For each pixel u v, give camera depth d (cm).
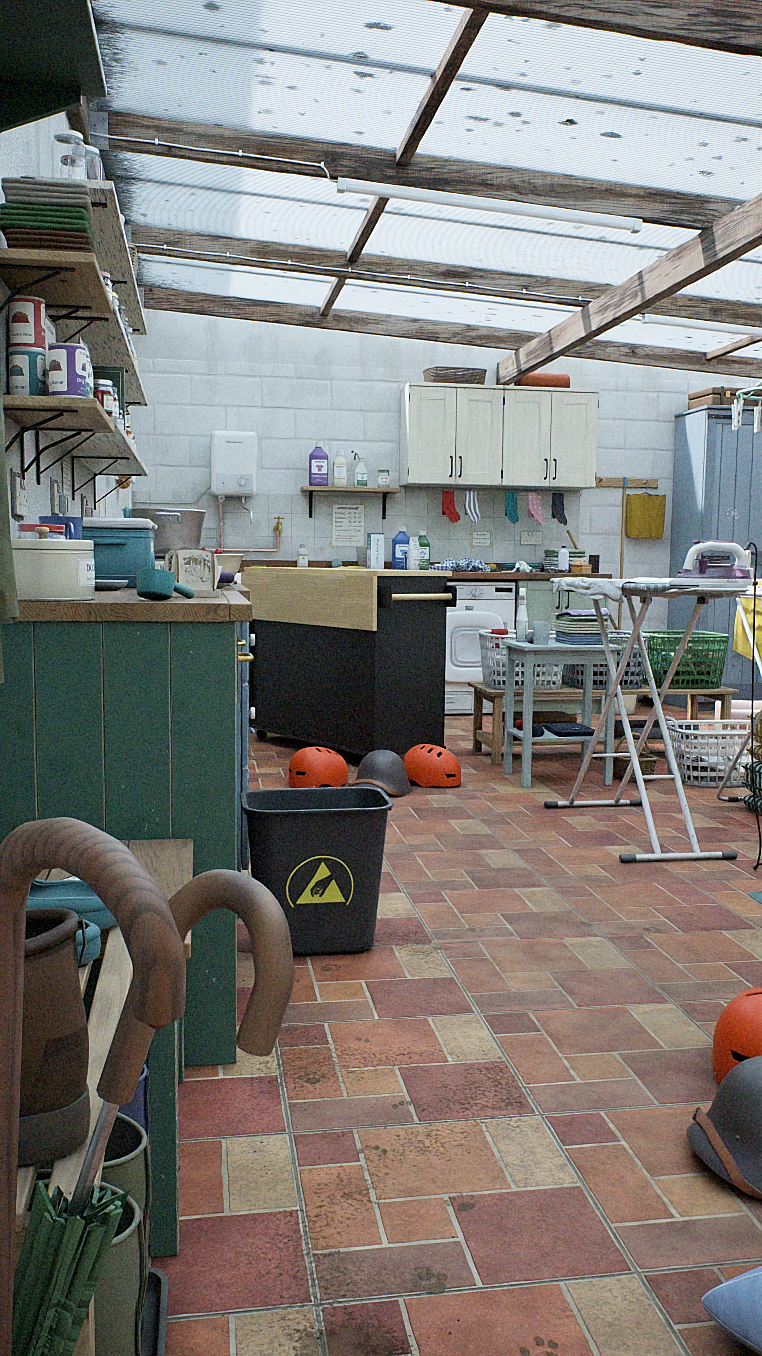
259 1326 143.7
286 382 724.5
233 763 211.5
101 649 205.1
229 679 209.6
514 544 760.6
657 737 560.0
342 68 351.4
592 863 366.3
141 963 45.0
